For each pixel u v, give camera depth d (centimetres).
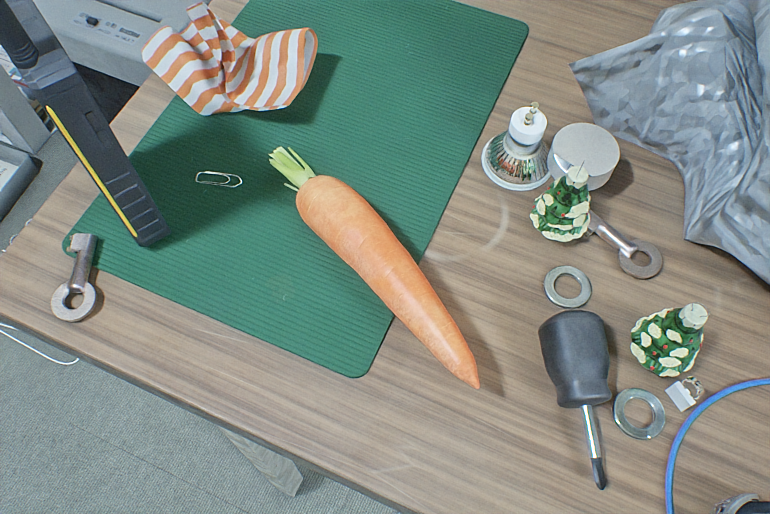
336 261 41.6
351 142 46.1
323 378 38.2
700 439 36.5
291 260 41.6
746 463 35.9
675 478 35.5
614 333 39.5
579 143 41.7
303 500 103.1
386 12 52.2
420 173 44.8
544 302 40.5
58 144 136.1
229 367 38.5
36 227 43.1
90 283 41.1
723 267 41.6
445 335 34.7
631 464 35.9
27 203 129.3
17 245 42.4
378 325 39.5
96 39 101.5
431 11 52.2
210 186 44.3
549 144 46.2
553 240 42.6
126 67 103.0
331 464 35.9
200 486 104.1
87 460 106.0
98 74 109.6
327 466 35.9
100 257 41.8
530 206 43.8
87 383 112.0
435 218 43.1
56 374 112.8
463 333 39.5
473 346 39.1
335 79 48.8
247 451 75.0
